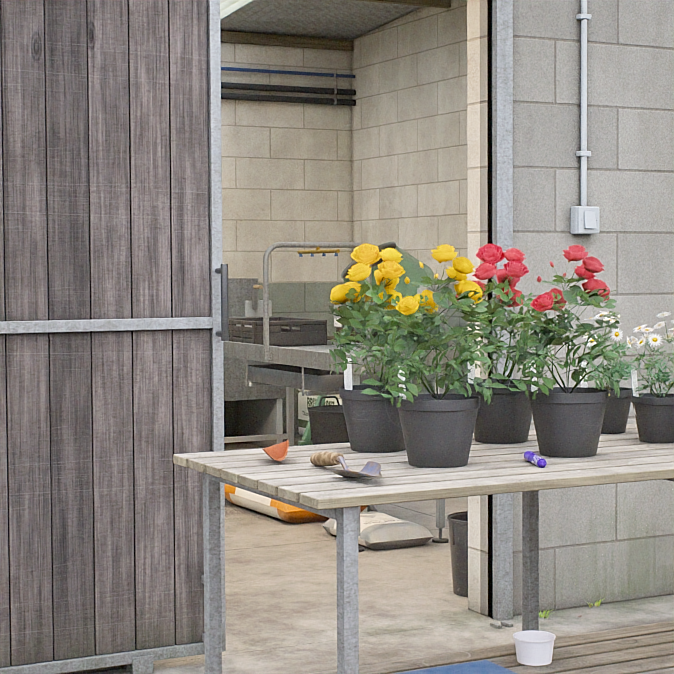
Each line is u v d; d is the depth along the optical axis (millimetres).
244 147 9937
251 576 5503
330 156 10235
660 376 3333
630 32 4984
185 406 4241
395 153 9769
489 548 4826
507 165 4745
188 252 4228
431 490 2650
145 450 4191
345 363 3134
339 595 2615
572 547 4956
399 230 9748
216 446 4275
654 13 5027
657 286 5078
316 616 4867
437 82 9271
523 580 3564
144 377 4181
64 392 4077
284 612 4926
